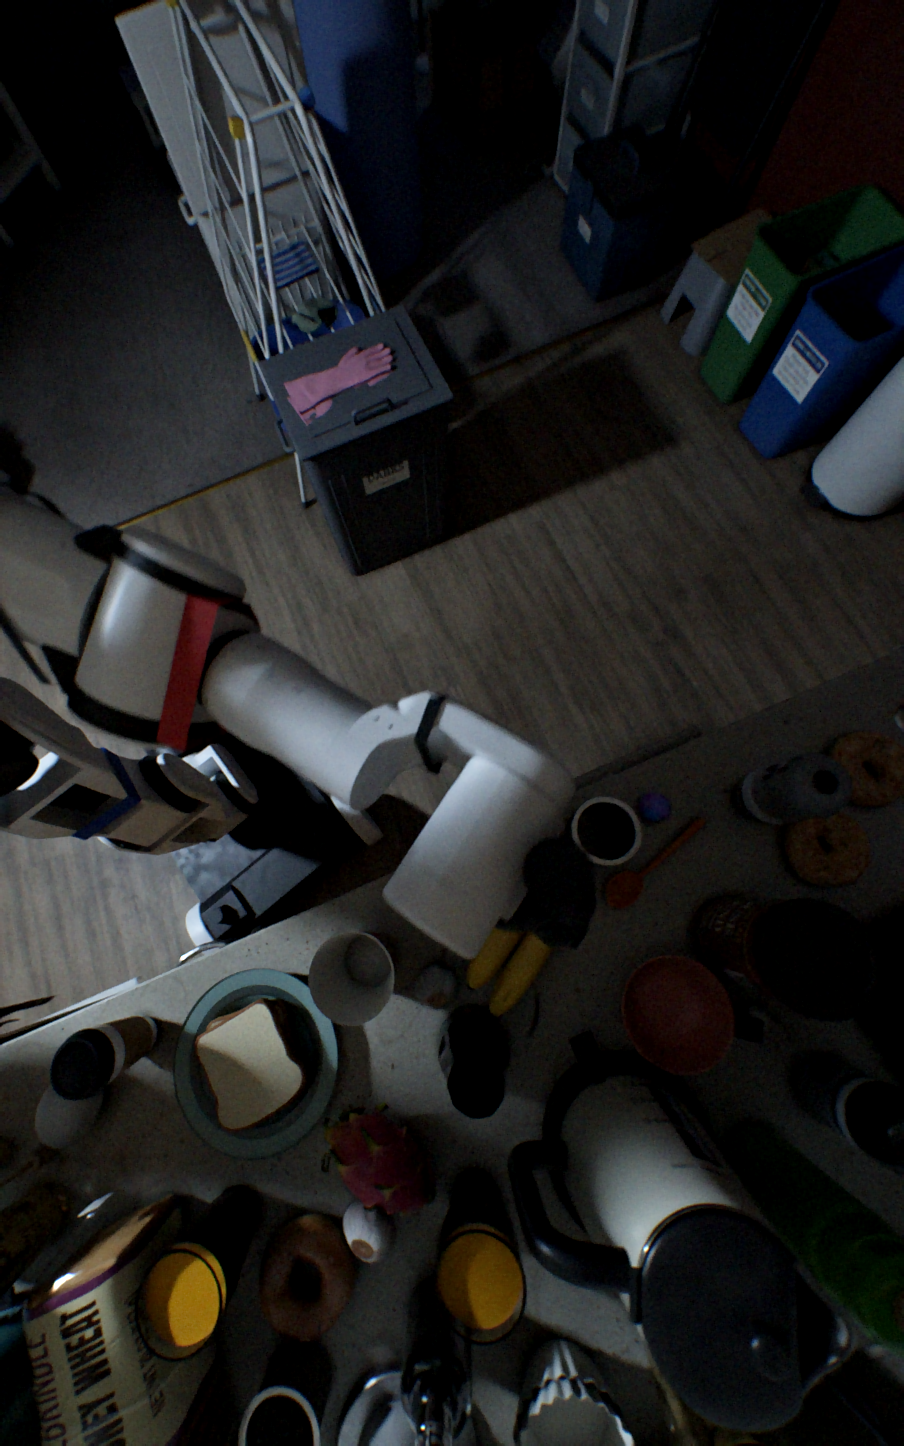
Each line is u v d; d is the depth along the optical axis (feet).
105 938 5.043
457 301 6.722
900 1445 1.346
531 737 5.186
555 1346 1.584
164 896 5.098
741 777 2.012
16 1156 1.892
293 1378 1.544
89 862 5.249
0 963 5.069
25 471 6.620
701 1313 1.044
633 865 1.964
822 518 5.516
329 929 2.000
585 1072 1.749
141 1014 1.980
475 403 6.285
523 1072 1.822
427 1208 1.745
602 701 5.217
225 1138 1.804
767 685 5.115
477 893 0.828
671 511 5.690
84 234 7.674
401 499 4.914
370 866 5.001
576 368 6.289
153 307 7.168
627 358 6.261
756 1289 1.047
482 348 6.491
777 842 1.941
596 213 5.894
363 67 5.110
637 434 5.977
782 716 2.057
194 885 4.538
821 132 5.114
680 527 5.631
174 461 6.455
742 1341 1.027
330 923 2.005
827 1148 1.693
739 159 5.935
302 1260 1.738
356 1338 1.673
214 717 1.074
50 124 8.425
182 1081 1.860
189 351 6.902
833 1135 1.701
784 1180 1.450
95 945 5.035
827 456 5.329
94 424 6.721
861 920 1.852
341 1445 1.578
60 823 2.501
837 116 4.947
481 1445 1.581
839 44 4.726
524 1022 1.861
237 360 6.789
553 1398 1.403
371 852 5.034
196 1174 1.829
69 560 0.994
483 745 0.894
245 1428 1.483
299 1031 1.901
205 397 6.676
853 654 5.120
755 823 1.965
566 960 1.901
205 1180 1.822
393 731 0.928
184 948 4.956
